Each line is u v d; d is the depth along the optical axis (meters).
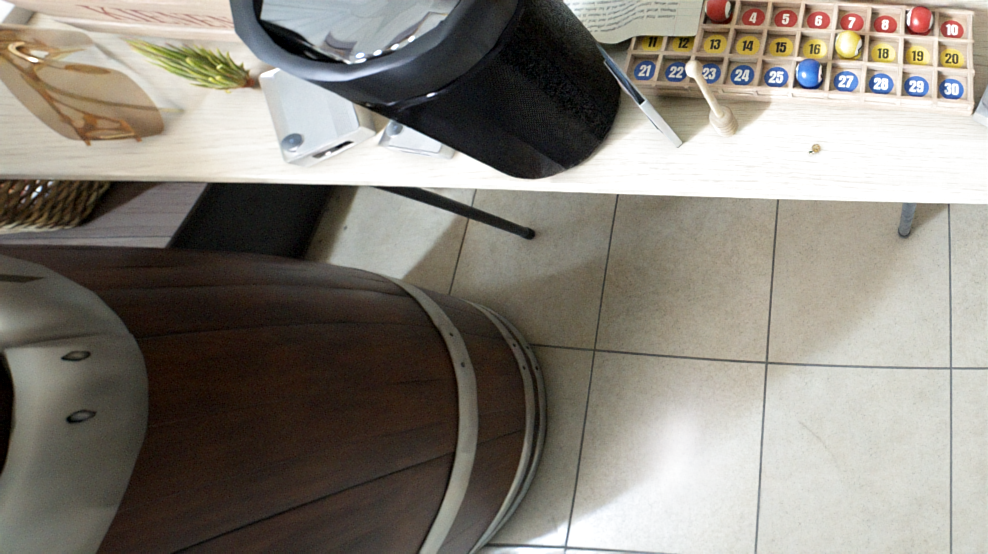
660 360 1.085
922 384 1.065
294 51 0.275
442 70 0.283
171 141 0.460
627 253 1.163
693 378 1.073
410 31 0.278
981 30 0.487
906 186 0.437
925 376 1.070
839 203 1.197
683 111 0.463
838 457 1.019
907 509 0.984
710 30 0.474
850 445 1.027
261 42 0.271
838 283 1.138
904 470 1.009
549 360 1.084
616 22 0.490
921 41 0.465
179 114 0.470
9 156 0.456
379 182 0.453
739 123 0.458
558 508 0.987
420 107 0.299
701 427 1.040
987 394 1.056
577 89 0.390
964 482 0.999
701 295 1.132
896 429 1.036
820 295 1.130
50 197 0.961
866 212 1.190
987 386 1.061
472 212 0.961
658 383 1.069
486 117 0.332
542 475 1.007
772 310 1.120
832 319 1.112
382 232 1.185
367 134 0.455
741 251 1.163
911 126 0.455
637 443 1.029
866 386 1.066
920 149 0.448
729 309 1.121
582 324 1.110
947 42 0.463
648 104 0.375
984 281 1.134
